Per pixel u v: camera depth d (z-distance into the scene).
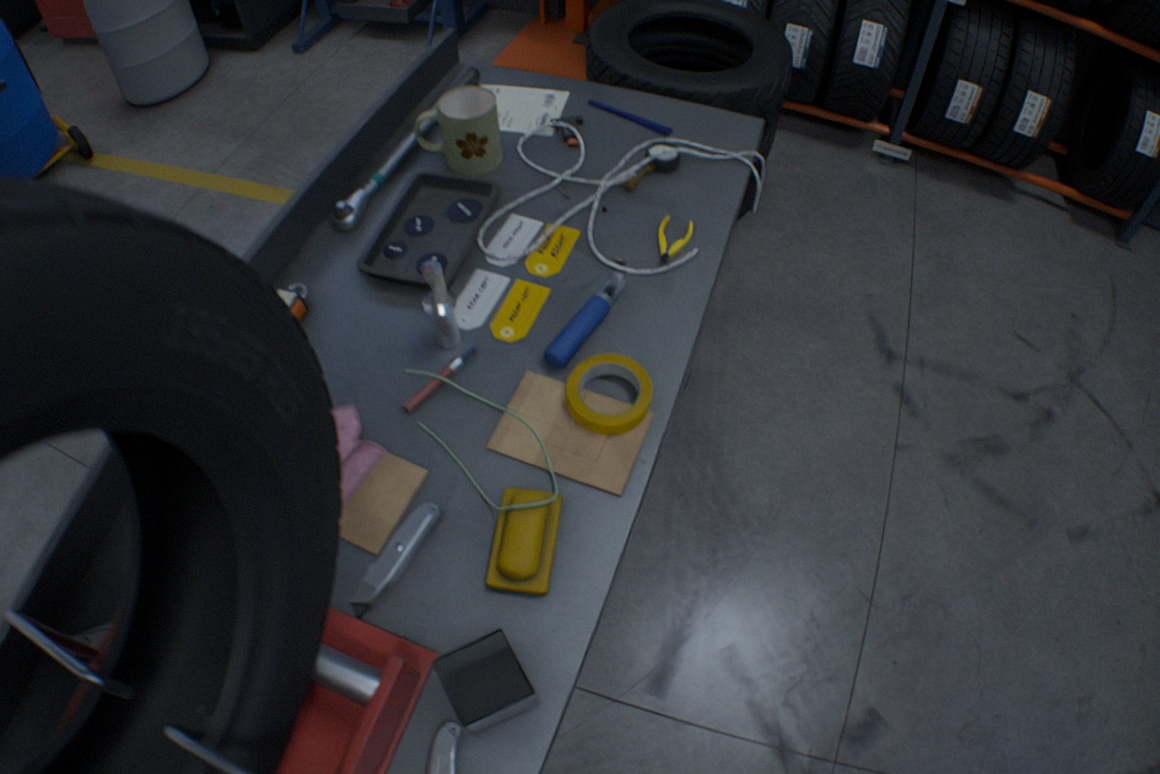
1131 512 1.737
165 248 0.333
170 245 0.338
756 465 1.861
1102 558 1.665
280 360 0.456
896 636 1.589
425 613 0.780
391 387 0.951
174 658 0.642
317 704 0.705
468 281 1.055
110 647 0.549
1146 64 1.926
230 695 0.529
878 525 1.756
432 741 0.698
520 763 0.686
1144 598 1.586
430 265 0.871
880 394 1.982
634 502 0.857
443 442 0.900
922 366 2.036
